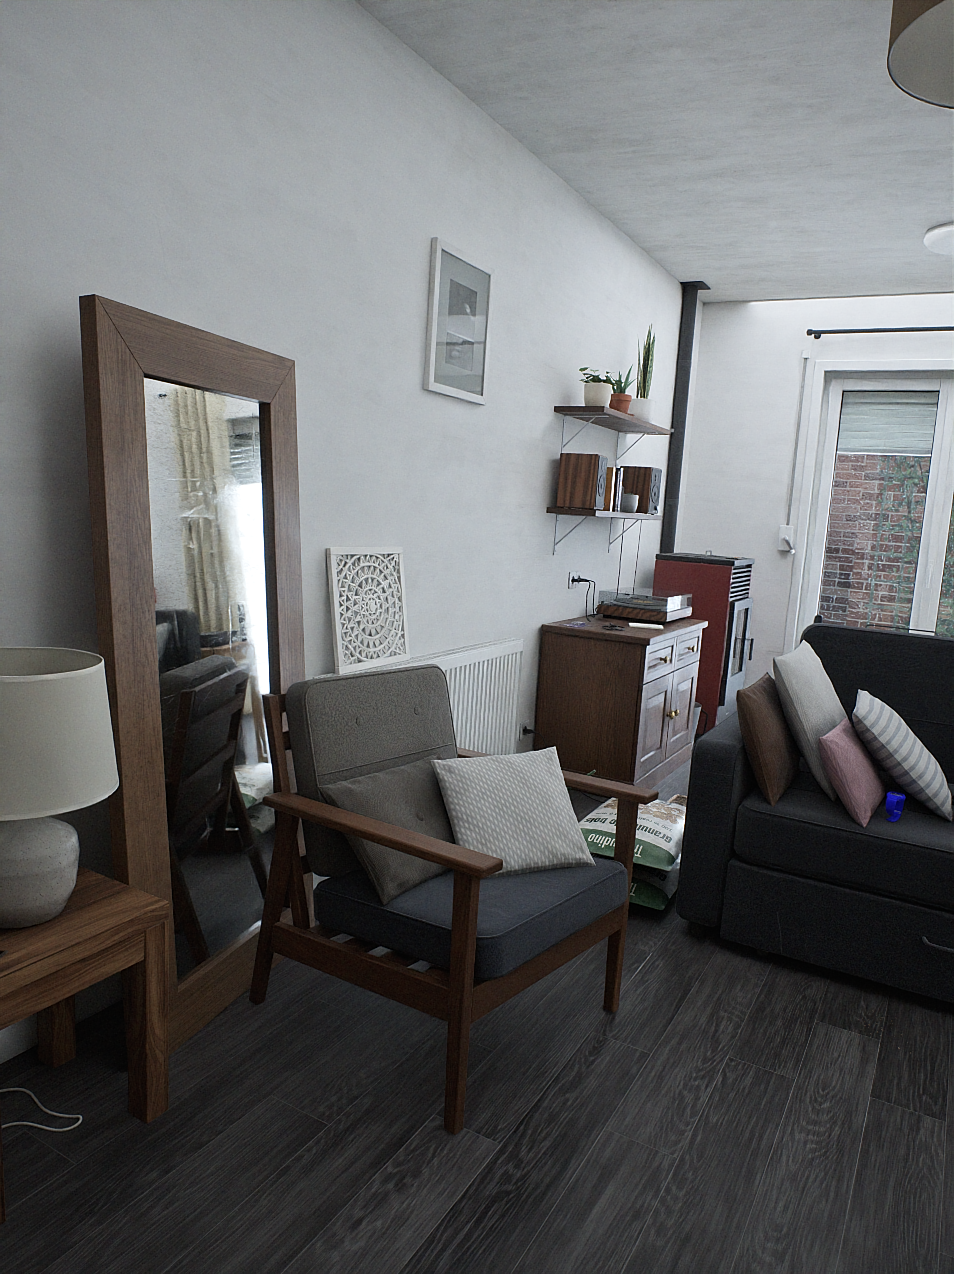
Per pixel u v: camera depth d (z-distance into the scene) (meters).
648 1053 1.989
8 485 1.675
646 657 3.669
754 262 4.485
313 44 2.225
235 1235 1.416
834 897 2.304
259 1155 1.598
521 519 3.601
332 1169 1.577
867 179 3.307
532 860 1.986
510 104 2.902
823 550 5.298
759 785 2.440
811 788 2.571
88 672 1.464
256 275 2.163
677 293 4.955
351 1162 1.597
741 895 2.428
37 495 1.730
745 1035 2.081
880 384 5.053
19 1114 1.654
